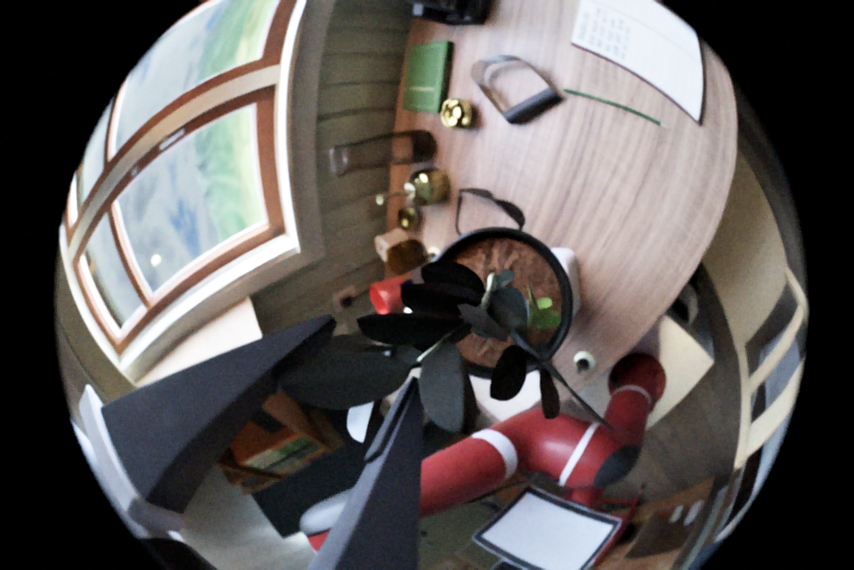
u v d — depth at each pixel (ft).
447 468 0.951
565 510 0.921
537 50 0.623
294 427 2.096
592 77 0.542
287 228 1.946
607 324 1.180
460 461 1.003
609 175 0.823
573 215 1.094
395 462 0.165
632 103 0.479
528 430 1.255
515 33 0.602
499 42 0.715
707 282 1.589
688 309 1.624
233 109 0.839
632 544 1.627
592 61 0.463
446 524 8.345
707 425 1.548
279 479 2.838
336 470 3.484
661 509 1.934
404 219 2.130
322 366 0.208
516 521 0.994
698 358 0.977
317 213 1.900
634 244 0.878
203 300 1.462
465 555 6.969
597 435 1.024
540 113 0.903
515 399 2.080
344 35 0.789
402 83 1.381
